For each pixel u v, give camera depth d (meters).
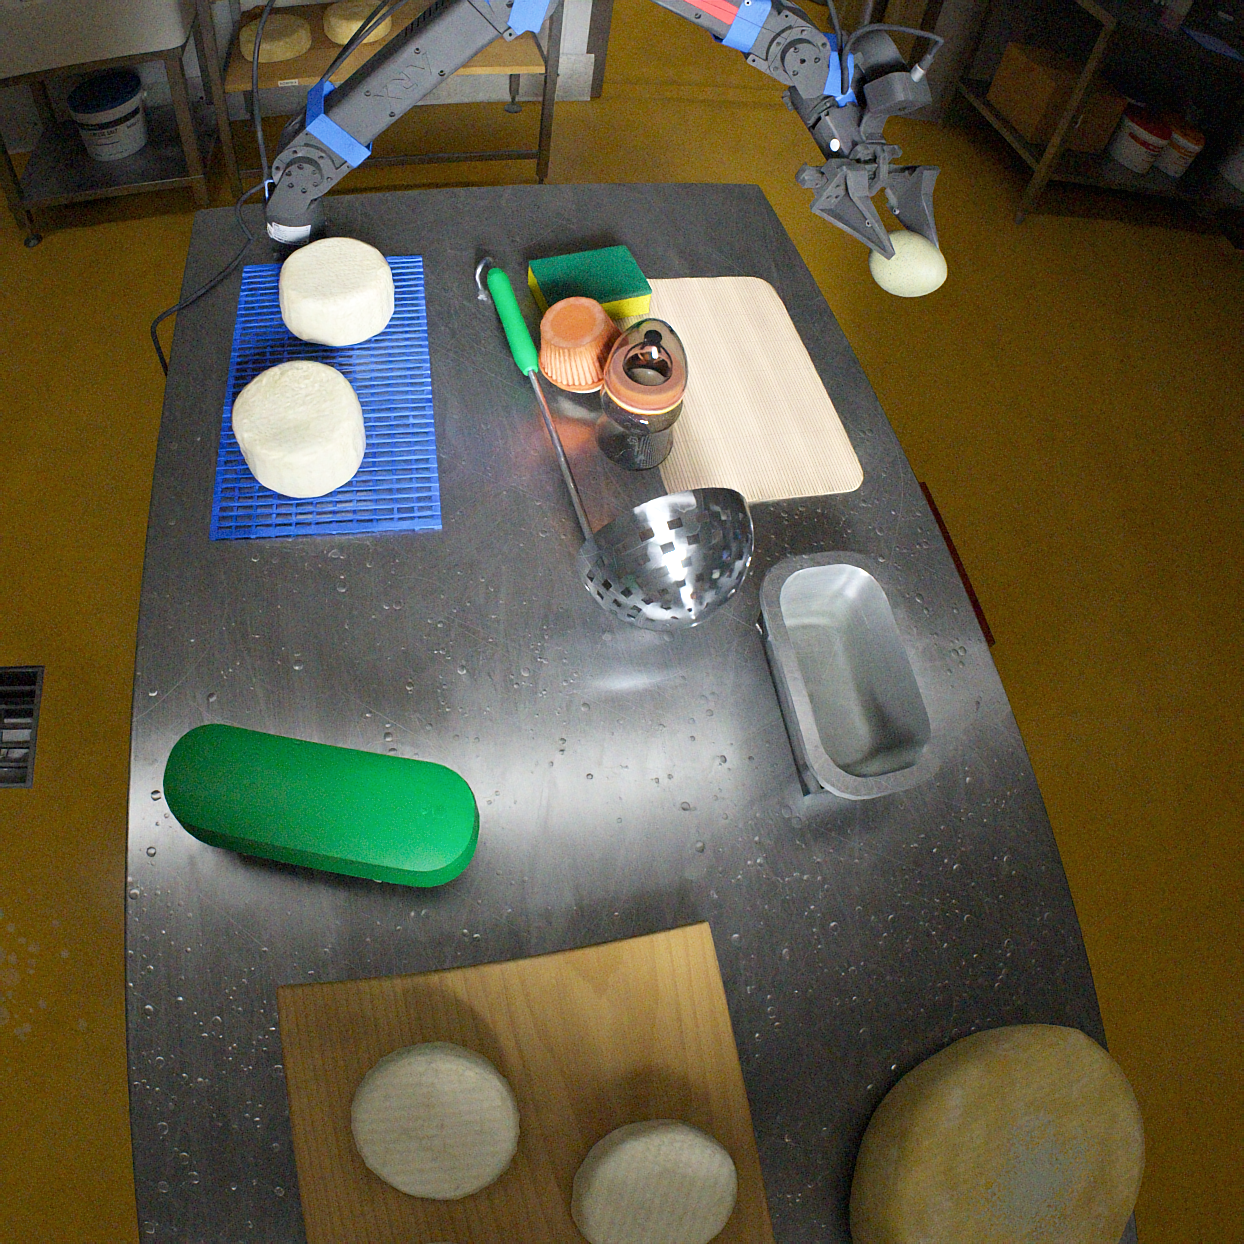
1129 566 1.624
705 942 0.435
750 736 0.541
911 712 0.495
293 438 0.614
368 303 0.709
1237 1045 0.950
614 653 0.579
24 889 1.223
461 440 0.687
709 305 0.787
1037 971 0.428
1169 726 1.382
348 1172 0.356
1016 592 1.589
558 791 0.521
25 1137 0.970
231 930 0.462
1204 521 1.702
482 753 0.536
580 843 0.500
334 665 0.570
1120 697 1.431
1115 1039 1.020
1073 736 1.388
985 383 1.955
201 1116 0.391
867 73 0.644
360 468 0.664
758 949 0.456
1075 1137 0.306
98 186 2.113
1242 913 1.113
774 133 2.621
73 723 1.410
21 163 2.489
